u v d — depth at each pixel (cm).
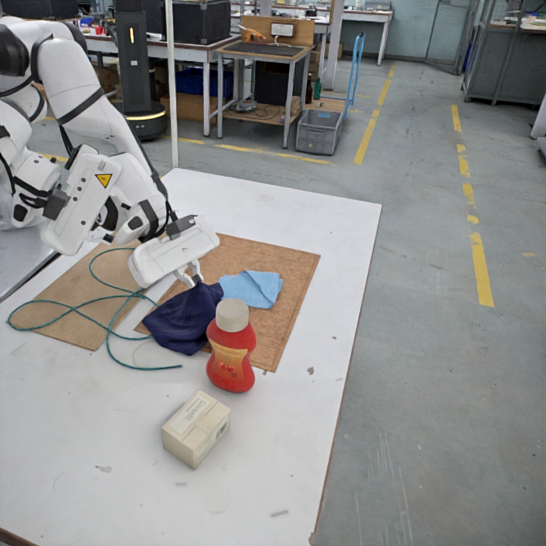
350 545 129.3
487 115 516.8
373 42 802.7
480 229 289.2
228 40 414.2
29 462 69.1
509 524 135.6
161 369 85.6
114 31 395.9
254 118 404.4
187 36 386.5
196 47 382.7
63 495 65.1
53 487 66.0
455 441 158.9
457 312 218.6
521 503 141.1
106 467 68.9
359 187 337.7
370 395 174.6
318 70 623.5
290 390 82.4
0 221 135.5
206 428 69.6
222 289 105.0
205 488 66.7
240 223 134.2
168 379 83.6
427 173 365.1
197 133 429.9
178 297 103.4
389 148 412.2
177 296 103.7
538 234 286.2
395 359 191.1
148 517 62.9
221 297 101.8
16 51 91.5
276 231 130.9
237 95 474.6
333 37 561.1
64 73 90.8
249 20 418.3
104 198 82.8
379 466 150.0
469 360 192.0
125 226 86.9
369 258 120.5
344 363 88.5
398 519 135.8
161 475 68.1
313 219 137.8
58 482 66.7
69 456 70.2
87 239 85.3
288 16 602.5
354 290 108.4
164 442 70.9
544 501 141.9
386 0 766.1
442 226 290.9
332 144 386.2
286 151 396.9
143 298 102.4
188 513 63.6
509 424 165.6
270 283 106.7
